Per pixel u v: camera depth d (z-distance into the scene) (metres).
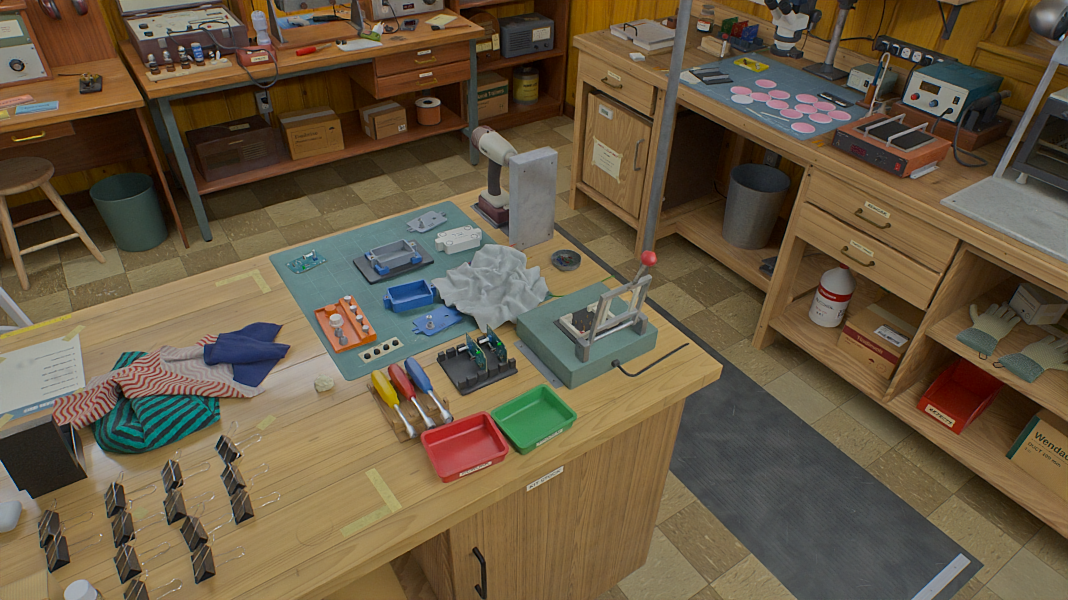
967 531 2.160
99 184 3.117
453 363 1.392
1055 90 2.199
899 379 2.287
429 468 1.201
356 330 1.450
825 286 2.584
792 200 3.233
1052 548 2.122
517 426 1.277
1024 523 2.189
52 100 2.695
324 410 1.297
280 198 3.596
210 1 3.220
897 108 2.397
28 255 3.140
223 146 3.230
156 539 1.079
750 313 2.973
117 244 3.183
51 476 1.097
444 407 1.282
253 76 2.934
